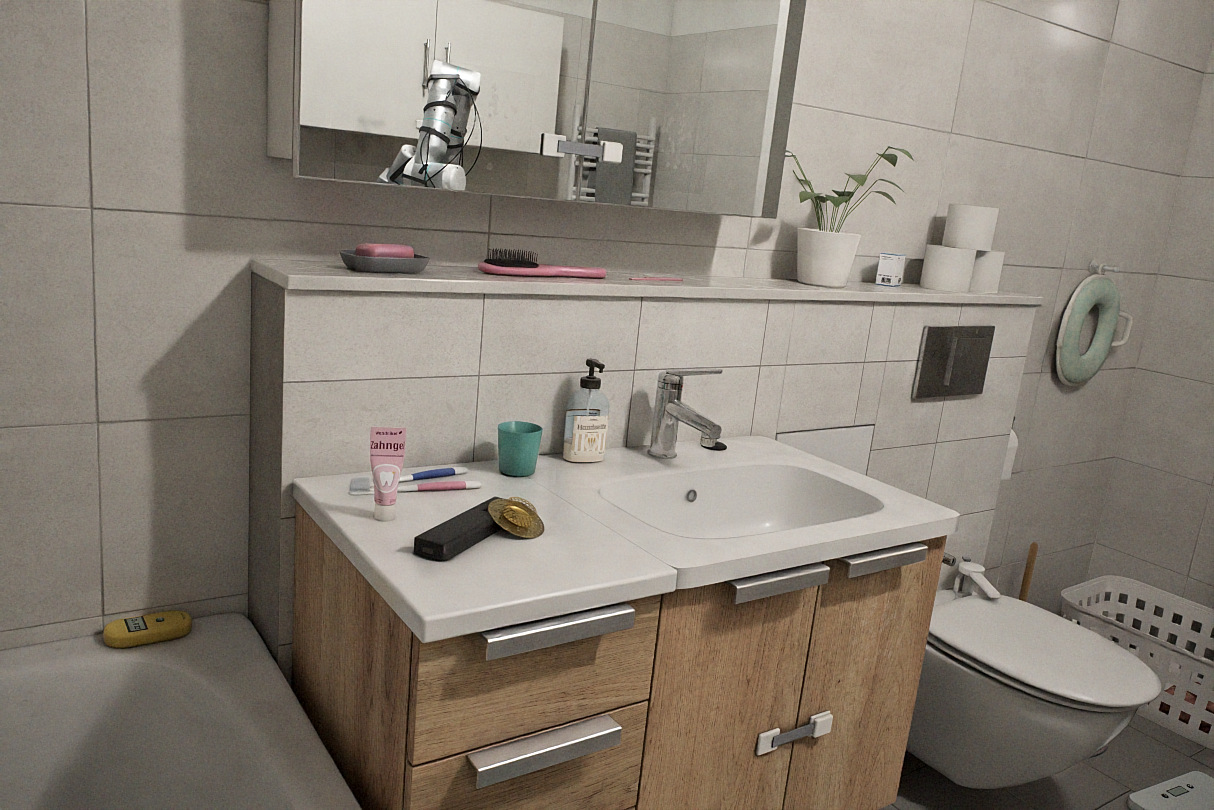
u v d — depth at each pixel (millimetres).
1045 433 2779
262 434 1381
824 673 1383
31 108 1193
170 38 1261
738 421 1789
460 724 1027
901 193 2161
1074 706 1787
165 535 1418
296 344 1276
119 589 1399
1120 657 1932
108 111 1241
